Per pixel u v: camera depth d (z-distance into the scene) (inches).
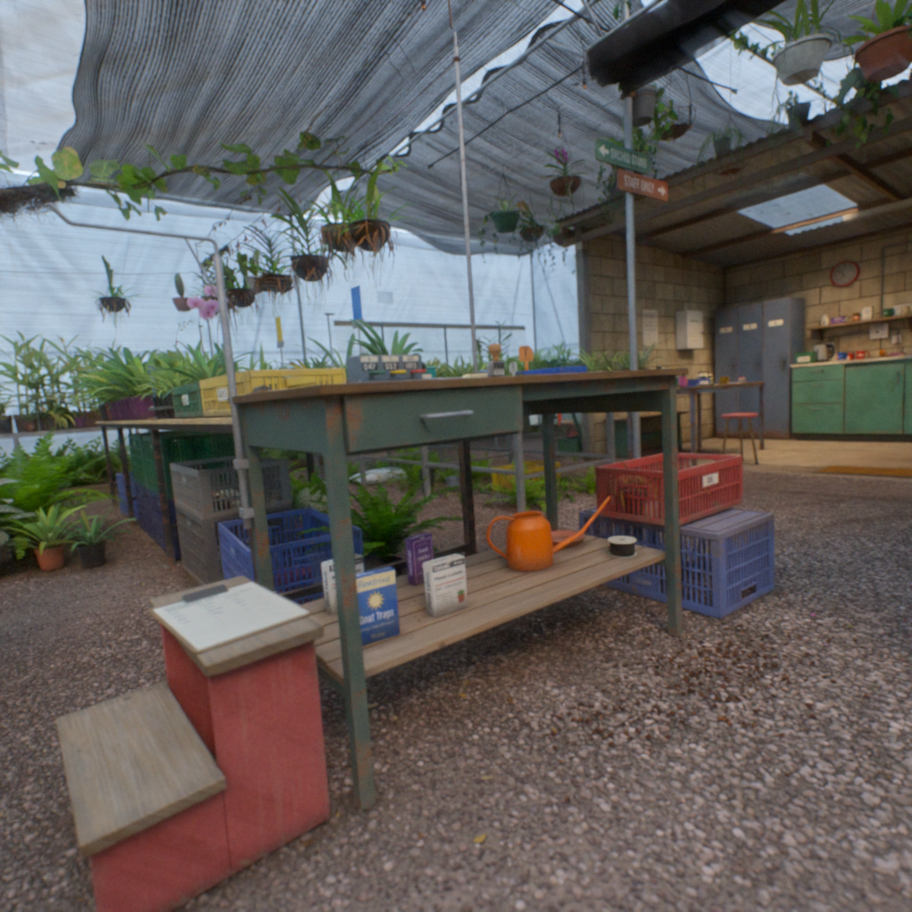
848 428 245.91
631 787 45.08
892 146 173.84
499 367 53.37
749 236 249.74
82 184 160.25
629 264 141.02
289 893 37.68
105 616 92.27
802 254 269.62
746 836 39.83
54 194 155.37
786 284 276.51
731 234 249.88
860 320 254.48
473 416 48.34
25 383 231.41
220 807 38.45
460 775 47.79
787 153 176.73
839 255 257.98
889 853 37.98
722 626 72.45
